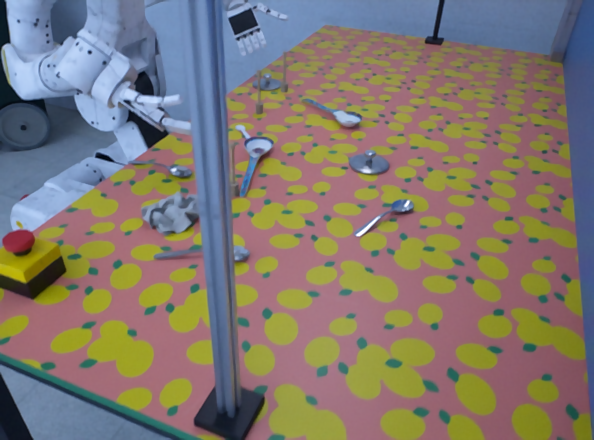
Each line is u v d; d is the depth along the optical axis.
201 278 0.756
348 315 0.702
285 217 0.891
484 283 0.764
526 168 1.060
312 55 1.636
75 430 1.341
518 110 1.312
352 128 1.196
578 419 0.579
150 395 0.590
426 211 0.918
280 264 0.787
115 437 1.328
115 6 1.233
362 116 1.254
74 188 1.622
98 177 1.749
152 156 1.058
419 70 1.545
